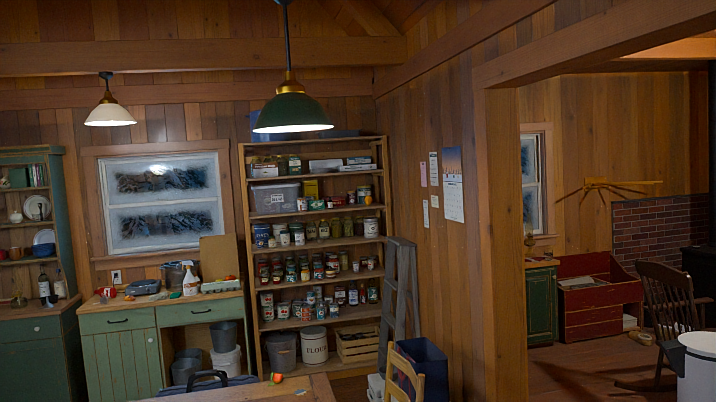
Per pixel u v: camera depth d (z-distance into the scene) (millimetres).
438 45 2841
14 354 3538
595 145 4968
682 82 5136
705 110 5226
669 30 1342
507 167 2415
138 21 3987
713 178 4527
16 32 3804
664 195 5192
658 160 5143
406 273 3619
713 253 4324
